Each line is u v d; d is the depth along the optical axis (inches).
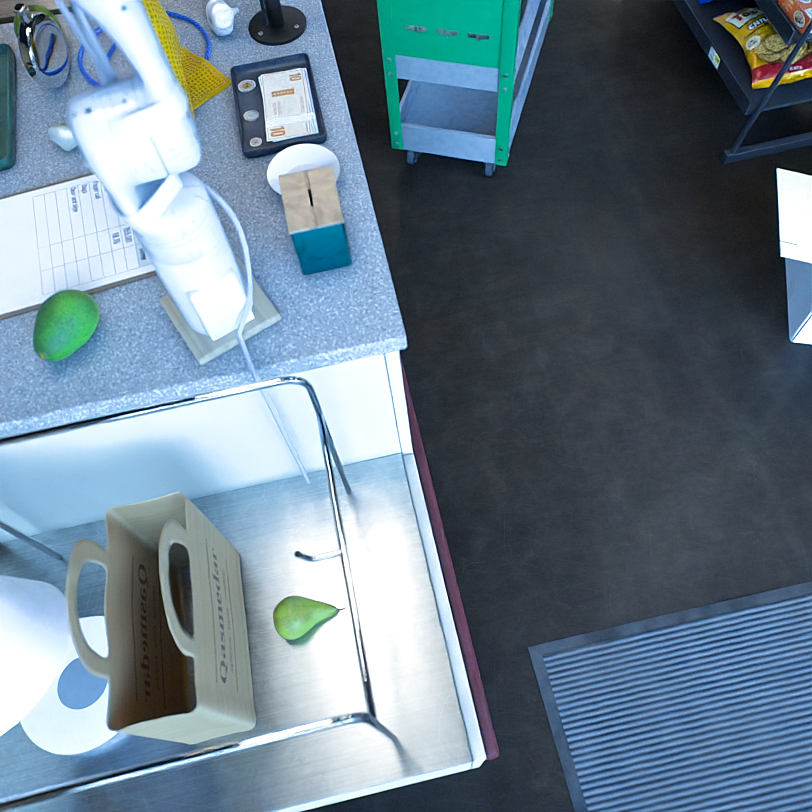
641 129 89.15
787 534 64.65
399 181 87.58
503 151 81.99
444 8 69.18
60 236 41.02
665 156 86.81
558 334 75.94
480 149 82.87
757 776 55.89
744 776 55.94
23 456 38.69
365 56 98.80
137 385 36.21
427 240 83.00
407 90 85.79
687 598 62.55
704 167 85.60
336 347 36.56
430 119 88.08
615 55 95.74
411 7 70.04
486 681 60.36
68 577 30.75
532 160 87.86
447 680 41.66
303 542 46.05
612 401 71.87
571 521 66.36
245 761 40.33
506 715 59.06
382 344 36.76
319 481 47.96
